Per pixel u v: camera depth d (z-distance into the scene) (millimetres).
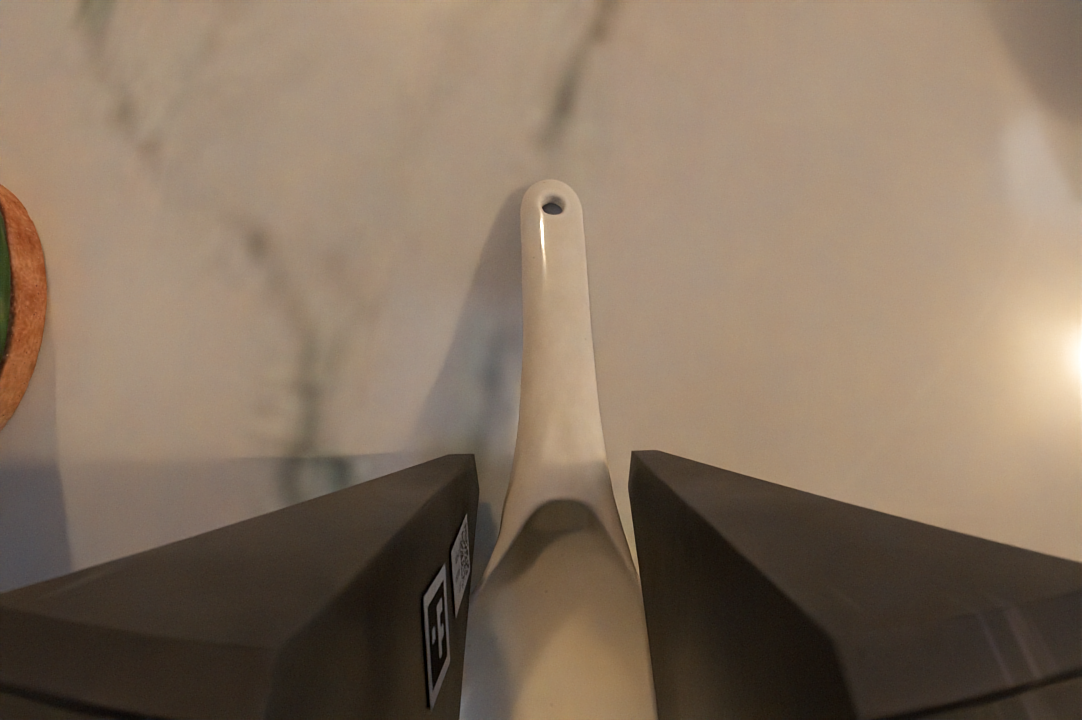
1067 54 147
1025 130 143
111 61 133
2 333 109
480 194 134
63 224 128
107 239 129
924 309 137
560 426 112
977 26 146
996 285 138
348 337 130
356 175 133
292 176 132
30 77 131
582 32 138
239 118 133
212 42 134
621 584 109
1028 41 147
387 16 137
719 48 140
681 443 131
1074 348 138
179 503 124
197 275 129
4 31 132
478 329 131
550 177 135
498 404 130
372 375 129
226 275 129
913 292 137
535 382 115
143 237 129
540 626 112
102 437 125
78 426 124
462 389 130
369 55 136
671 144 137
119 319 127
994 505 133
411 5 137
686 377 132
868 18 143
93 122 131
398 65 136
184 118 132
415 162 134
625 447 130
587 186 135
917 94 142
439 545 79
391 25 136
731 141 138
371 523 61
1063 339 138
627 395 131
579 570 114
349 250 131
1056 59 147
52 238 128
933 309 137
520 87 136
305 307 130
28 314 118
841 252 137
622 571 109
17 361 117
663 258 134
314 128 133
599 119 137
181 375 127
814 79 141
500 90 136
